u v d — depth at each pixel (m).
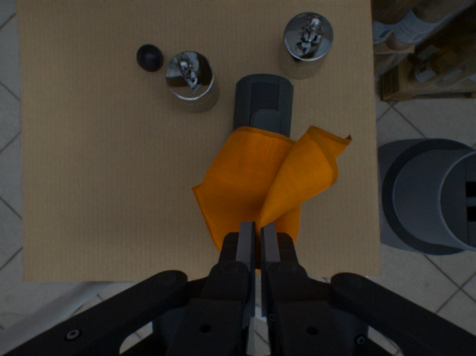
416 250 0.933
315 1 0.402
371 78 0.397
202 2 0.406
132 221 0.401
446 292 1.117
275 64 0.401
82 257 0.402
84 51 0.410
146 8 0.409
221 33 0.404
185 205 0.400
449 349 0.063
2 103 1.190
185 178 0.401
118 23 0.409
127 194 0.402
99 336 0.067
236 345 0.068
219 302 0.070
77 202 0.404
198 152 0.401
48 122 0.408
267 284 0.093
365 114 0.396
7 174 1.182
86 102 0.408
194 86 0.343
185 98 0.343
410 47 0.696
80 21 0.411
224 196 0.208
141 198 0.402
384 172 0.946
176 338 0.060
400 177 0.924
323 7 0.401
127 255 0.400
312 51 0.340
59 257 0.403
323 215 0.394
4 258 1.173
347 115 0.396
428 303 1.118
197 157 0.401
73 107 0.408
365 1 0.400
